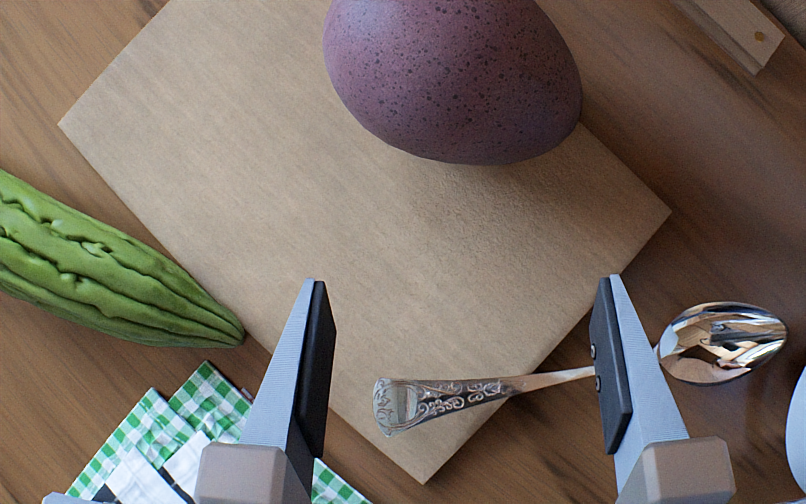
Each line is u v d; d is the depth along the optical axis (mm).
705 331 233
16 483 204
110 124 221
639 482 98
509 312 226
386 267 224
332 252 223
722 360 229
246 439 102
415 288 224
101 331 196
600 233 231
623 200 233
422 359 221
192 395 214
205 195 221
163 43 226
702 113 245
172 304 197
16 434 207
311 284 130
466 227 228
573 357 230
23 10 227
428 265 225
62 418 210
